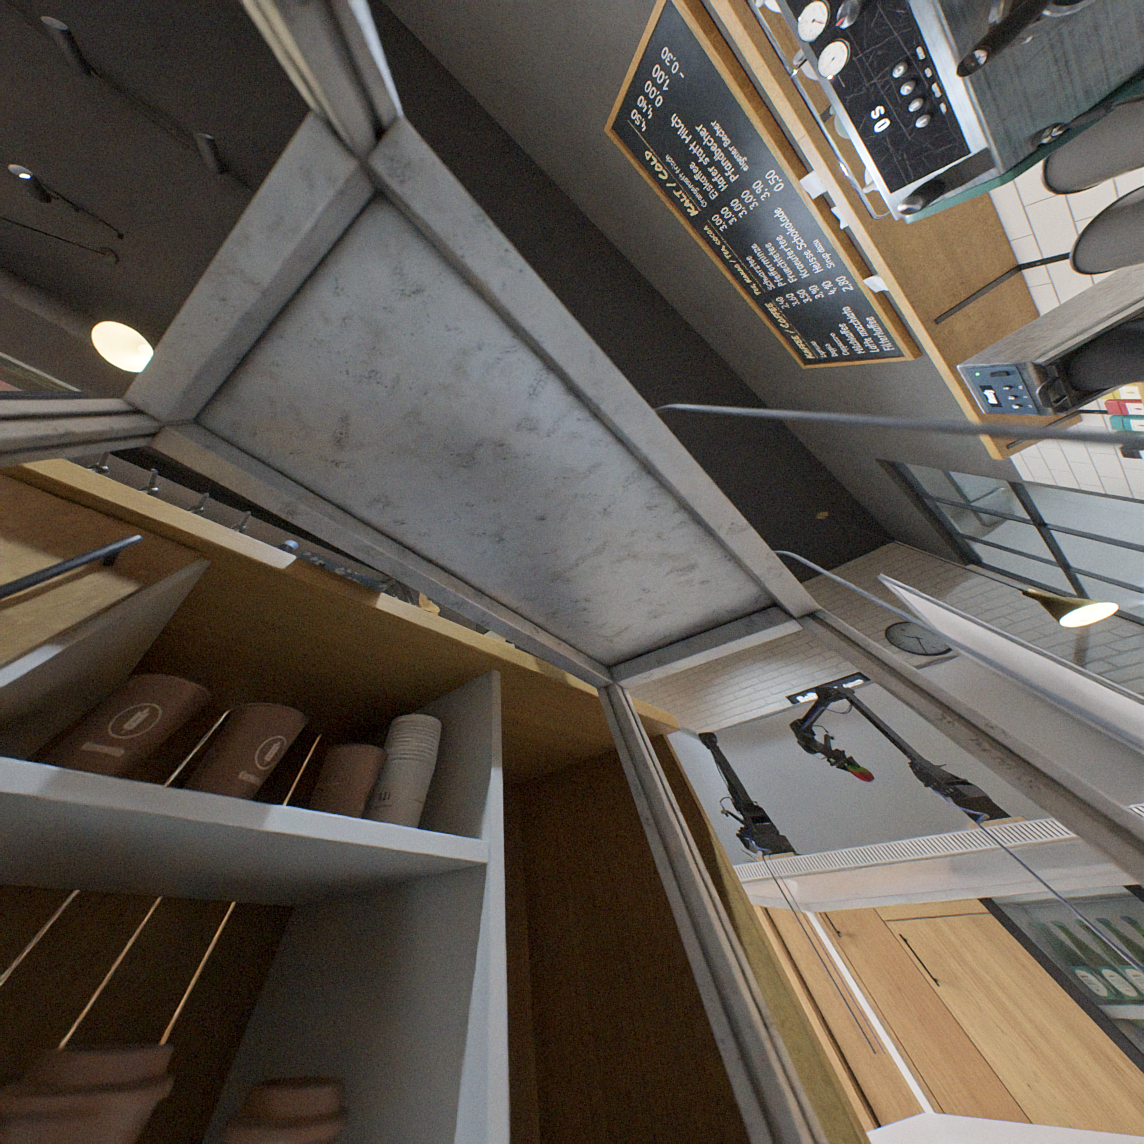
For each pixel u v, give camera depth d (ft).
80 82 5.329
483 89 5.160
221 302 0.815
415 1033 0.893
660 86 3.519
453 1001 0.883
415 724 1.562
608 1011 1.601
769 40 1.682
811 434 8.194
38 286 6.305
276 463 1.190
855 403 6.129
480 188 6.055
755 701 10.513
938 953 5.243
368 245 0.843
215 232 6.389
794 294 4.772
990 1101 4.372
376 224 0.820
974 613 8.527
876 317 4.282
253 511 9.778
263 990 1.374
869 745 6.602
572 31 3.651
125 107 5.482
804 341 5.466
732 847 5.963
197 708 1.168
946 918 5.387
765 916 6.598
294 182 0.695
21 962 1.165
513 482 1.239
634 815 2.085
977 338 3.336
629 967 1.653
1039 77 1.388
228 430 1.119
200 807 0.819
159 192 6.066
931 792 5.741
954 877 4.431
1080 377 2.438
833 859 3.703
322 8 0.454
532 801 2.630
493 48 4.436
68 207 6.176
